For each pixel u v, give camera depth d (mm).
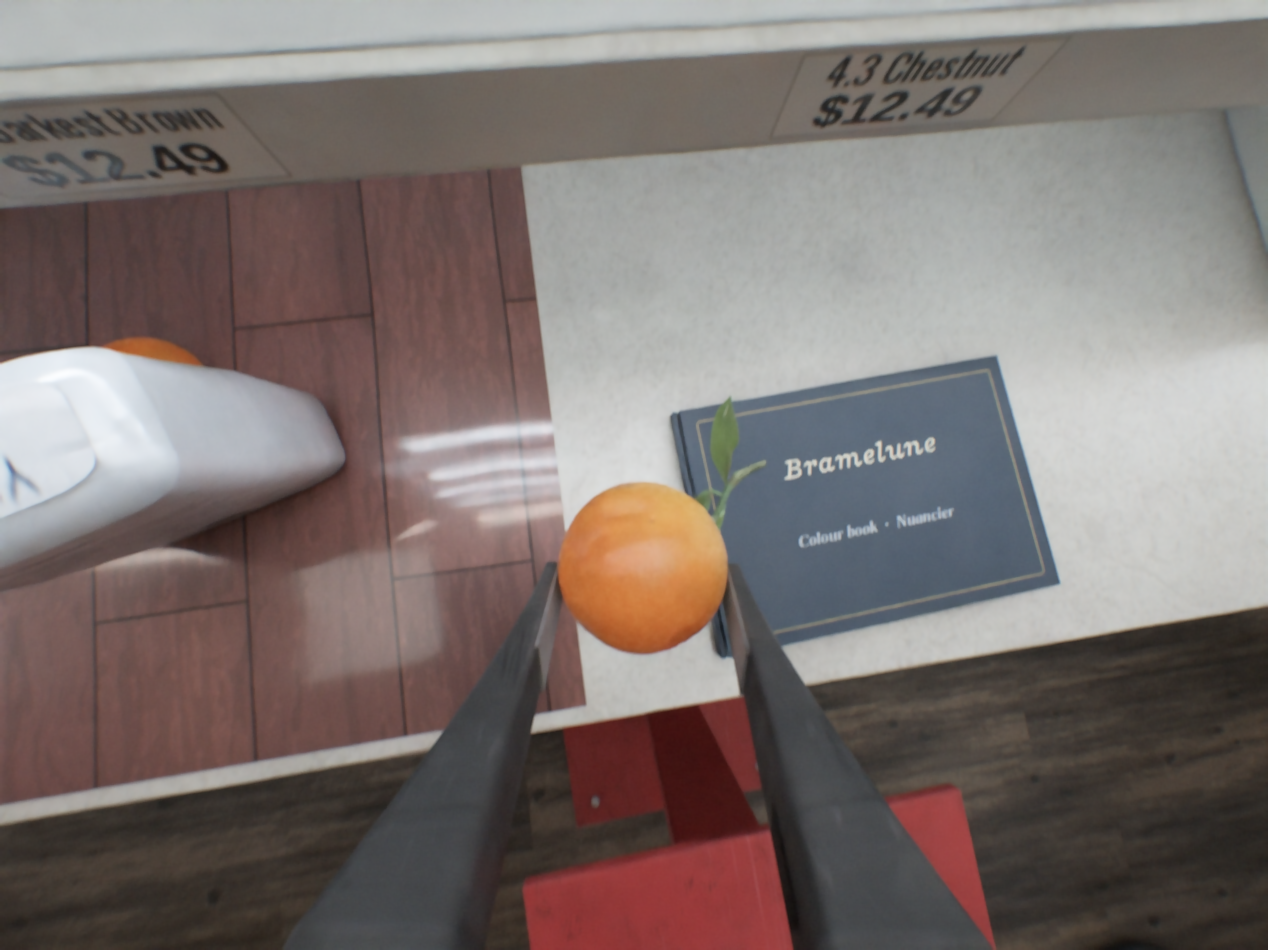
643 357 359
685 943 356
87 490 172
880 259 381
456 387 347
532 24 107
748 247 375
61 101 100
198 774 308
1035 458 370
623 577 137
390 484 336
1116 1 120
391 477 337
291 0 104
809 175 386
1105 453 374
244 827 1076
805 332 370
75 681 309
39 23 100
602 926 353
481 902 91
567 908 353
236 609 320
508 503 340
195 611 318
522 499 341
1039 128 405
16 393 166
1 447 166
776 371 365
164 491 187
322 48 105
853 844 89
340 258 352
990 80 128
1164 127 413
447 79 107
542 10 108
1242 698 1257
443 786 98
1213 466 379
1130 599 362
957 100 134
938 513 346
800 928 89
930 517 346
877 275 379
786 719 113
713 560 147
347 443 337
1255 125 400
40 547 180
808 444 346
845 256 380
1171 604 363
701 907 359
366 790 1101
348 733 316
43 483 169
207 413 213
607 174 375
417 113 114
